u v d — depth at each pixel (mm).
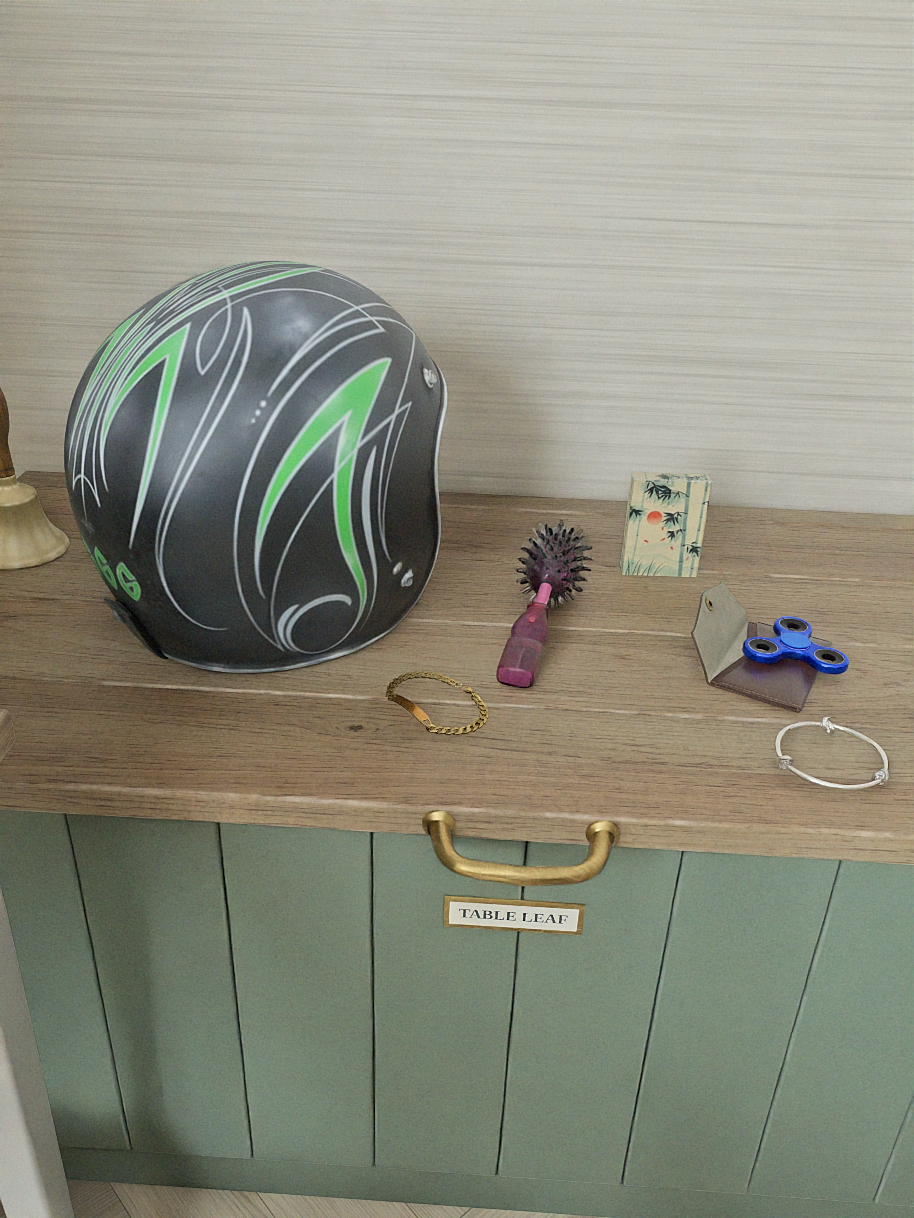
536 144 910
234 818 638
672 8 855
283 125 914
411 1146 814
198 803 633
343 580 706
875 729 711
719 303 969
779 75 874
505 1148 809
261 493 644
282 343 650
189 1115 809
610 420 1030
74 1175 882
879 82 873
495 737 689
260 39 882
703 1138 790
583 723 706
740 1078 754
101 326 1010
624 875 663
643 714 720
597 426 1033
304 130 915
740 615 819
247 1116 809
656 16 858
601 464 1053
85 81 905
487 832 633
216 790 632
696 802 637
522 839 634
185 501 641
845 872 652
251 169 933
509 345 998
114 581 708
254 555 661
